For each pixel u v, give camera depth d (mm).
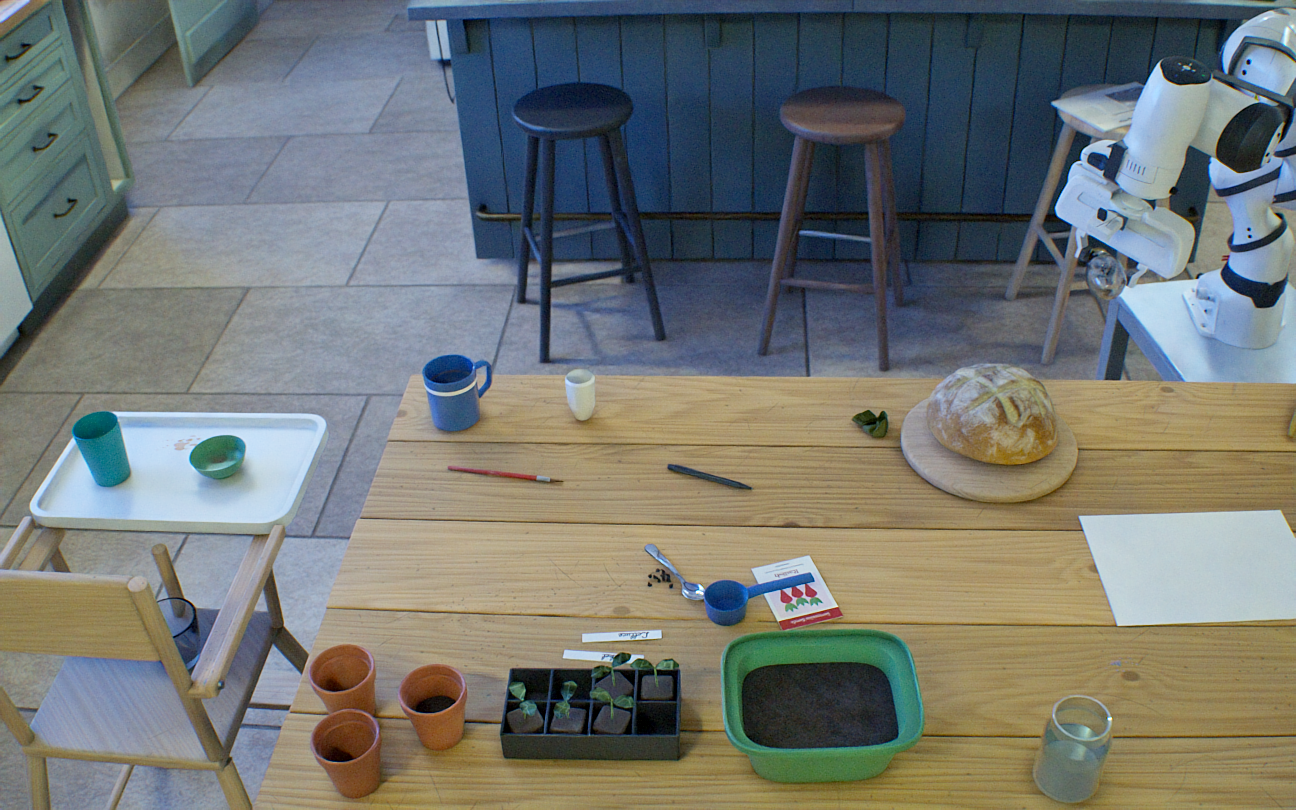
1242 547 1660
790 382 2026
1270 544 1660
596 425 1964
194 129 4913
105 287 3937
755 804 1391
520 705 1420
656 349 3468
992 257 3710
